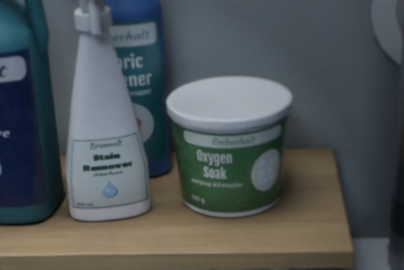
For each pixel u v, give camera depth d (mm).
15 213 999
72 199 993
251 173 953
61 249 957
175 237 958
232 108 947
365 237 1163
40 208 1000
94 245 958
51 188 1007
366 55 1051
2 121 947
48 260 954
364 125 1092
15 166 971
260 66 1072
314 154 1097
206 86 1006
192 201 995
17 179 978
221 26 1055
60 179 1033
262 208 983
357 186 1131
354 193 1136
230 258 927
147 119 1043
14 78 925
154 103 1036
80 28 909
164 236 961
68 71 1104
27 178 978
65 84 1113
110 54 924
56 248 960
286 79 1076
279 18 1042
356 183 1129
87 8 898
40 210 1001
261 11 1041
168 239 955
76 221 1006
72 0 1061
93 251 948
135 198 990
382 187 1127
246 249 925
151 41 1002
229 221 977
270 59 1067
